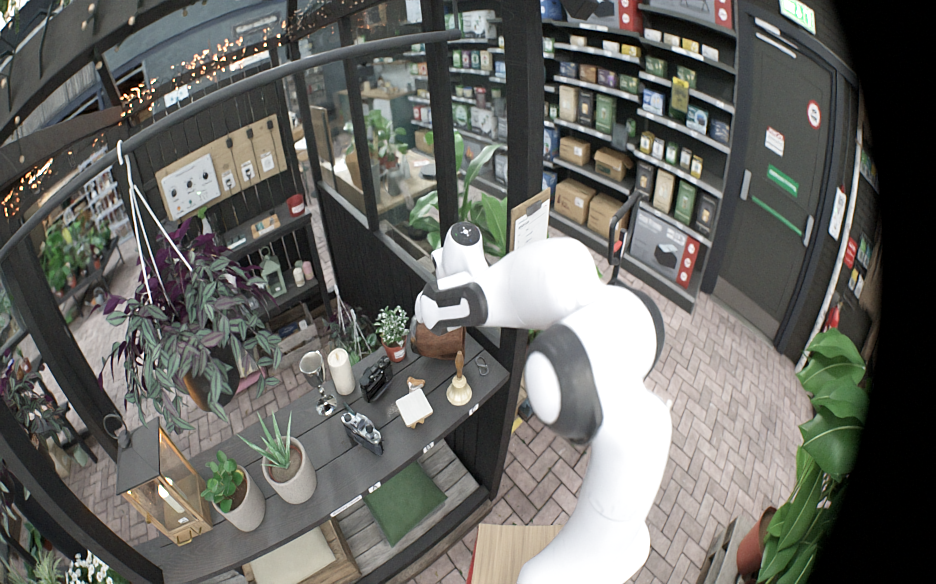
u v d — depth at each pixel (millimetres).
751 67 1084
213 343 474
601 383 275
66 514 301
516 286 436
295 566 1028
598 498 276
